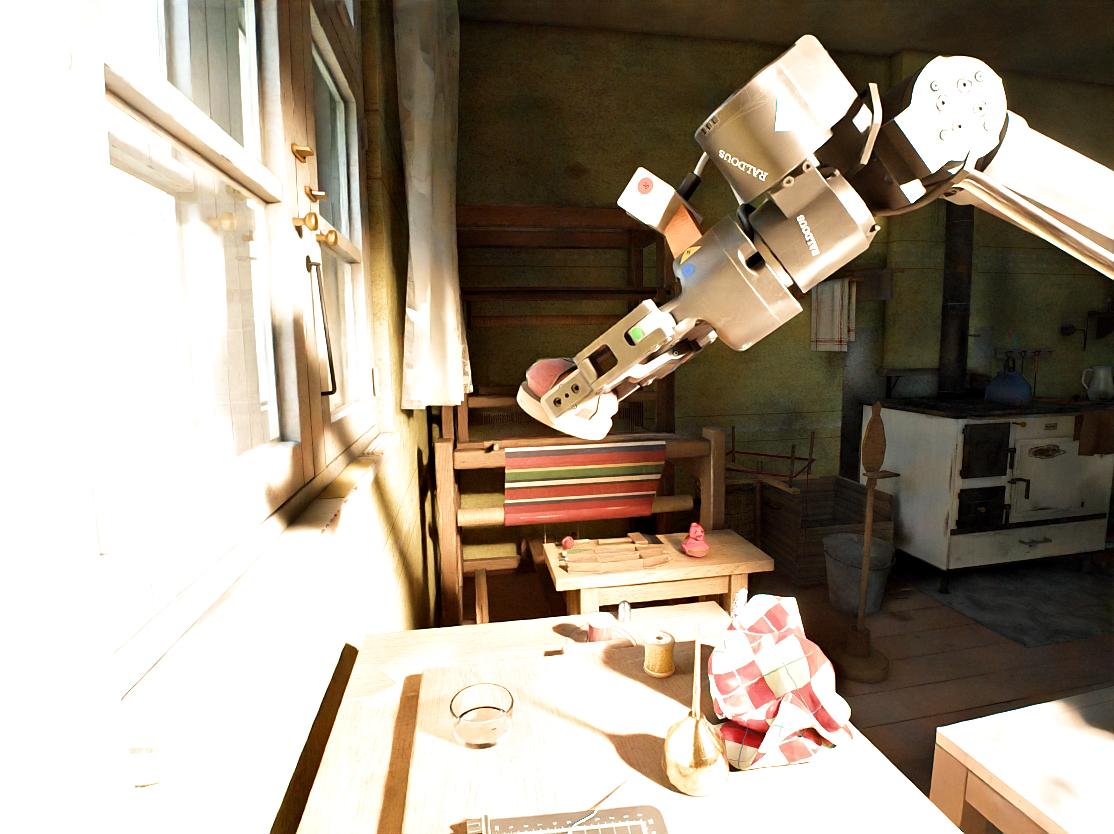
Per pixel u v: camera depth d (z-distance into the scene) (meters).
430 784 0.416
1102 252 0.292
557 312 2.618
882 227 2.847
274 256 0.631
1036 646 1.930
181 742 0.278
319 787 0.436
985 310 3.004
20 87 0.203
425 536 1.955
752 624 0.513
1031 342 3.079
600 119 2.553
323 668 0.599
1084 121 2.988
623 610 0.699
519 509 1.801
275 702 0.451
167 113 0.378
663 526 2.252
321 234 0.812
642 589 1.481
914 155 0.295
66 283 0.229
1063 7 2.281
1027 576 2.503
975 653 1.907
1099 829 0.384
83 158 0.283
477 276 2.540
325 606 0.620
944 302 2.743
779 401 2.855
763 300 0.319
